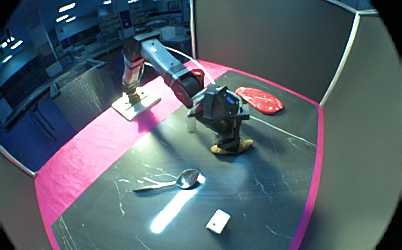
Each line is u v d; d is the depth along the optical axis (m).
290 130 0.554
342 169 0.264
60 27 4.372
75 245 0.255
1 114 2.466
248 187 0.409
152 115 0.661
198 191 0.413
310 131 0.541
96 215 0.345
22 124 2.253
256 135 0.548
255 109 0.656
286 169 0.434
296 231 0.285
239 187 0.412
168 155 0.508
